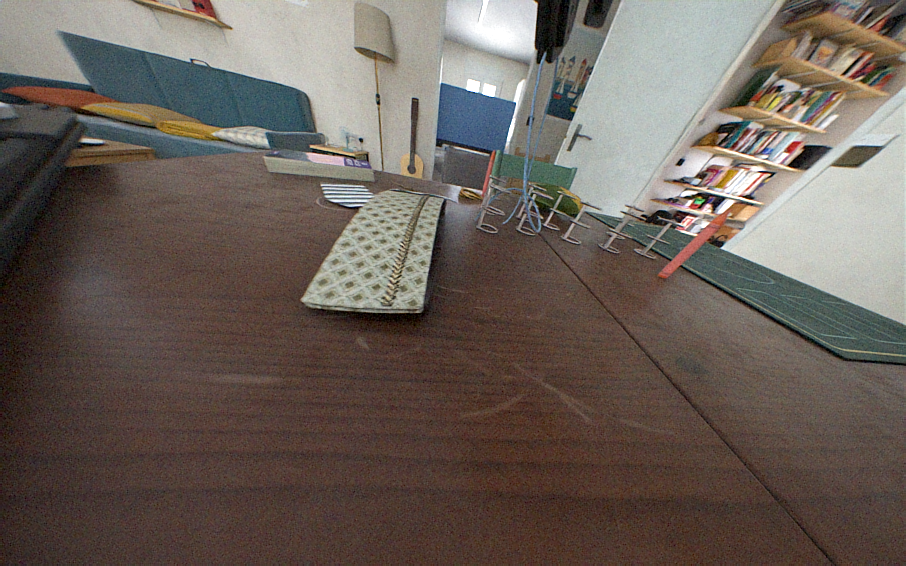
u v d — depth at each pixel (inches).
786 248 40.69
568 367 5.15
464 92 115.01
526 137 91.35
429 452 3.27
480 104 118.42
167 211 7.42
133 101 71.77
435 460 3.20
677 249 16.88
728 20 47.40
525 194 9.25
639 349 6.20
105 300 4.29
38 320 3.74
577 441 3.81
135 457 2.66
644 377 5.35
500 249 10.31
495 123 124.17
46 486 2.36
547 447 3.63
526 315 6.49
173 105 72.88
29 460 2.48
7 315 3.71
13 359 3.23
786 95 79.53
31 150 7.16
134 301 4.39
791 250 40.09
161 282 4.91
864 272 33.04
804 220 39.03
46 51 69.62
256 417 3.21
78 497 2.34
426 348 4.81
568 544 2.76
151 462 2.65
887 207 31.88
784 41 72.12
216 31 68.42
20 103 58.80
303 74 75.75
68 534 2.15
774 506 3.56
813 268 37.54
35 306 3.93
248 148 66.62
